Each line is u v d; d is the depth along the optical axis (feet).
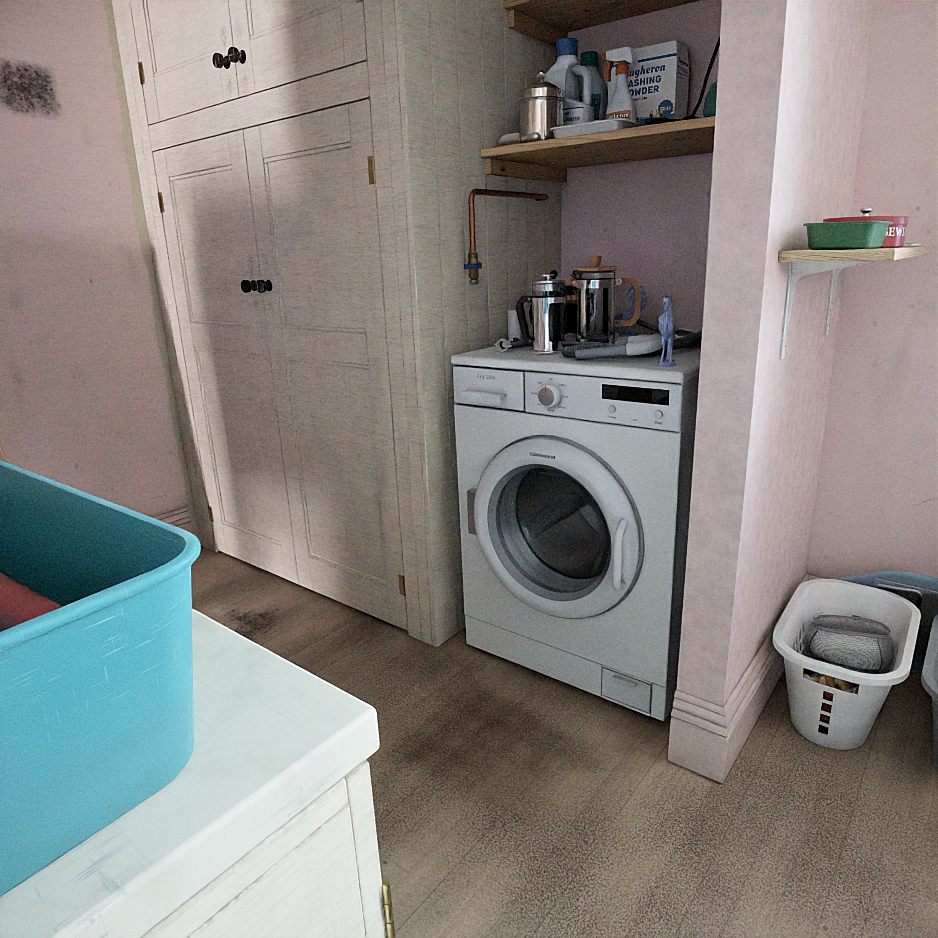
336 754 1.192
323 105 5.550
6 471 1.490
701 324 6.394
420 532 6.190
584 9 5.799
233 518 8.318
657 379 4.494
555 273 6.080
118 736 0.977
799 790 4.615
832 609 5.831
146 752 1.025
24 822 0.887
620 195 6.548
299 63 5.598
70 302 7.241
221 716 1.248
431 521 6.098
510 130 6.082
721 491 4.207
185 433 8.444
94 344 7.512
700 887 3.938
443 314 5.774
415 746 5.185
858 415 5.758
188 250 7.397
